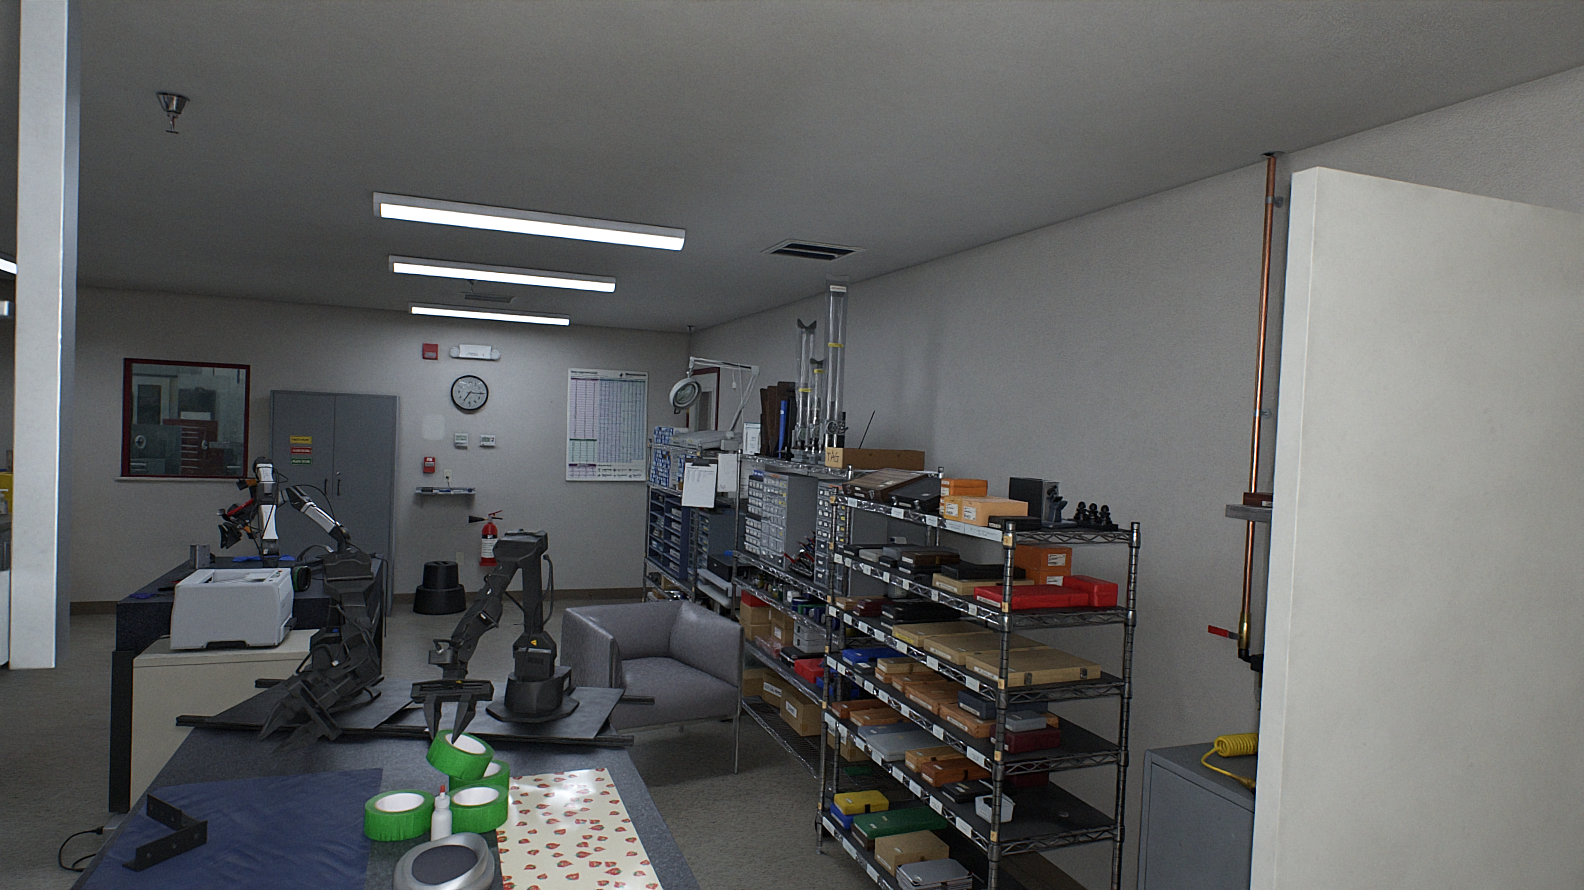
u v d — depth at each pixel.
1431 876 1.468
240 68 2.246
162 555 7.209
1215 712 2.737
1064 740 2.721
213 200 3.758
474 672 5.941
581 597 8.410
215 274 6.000
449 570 7.640
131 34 2.064
